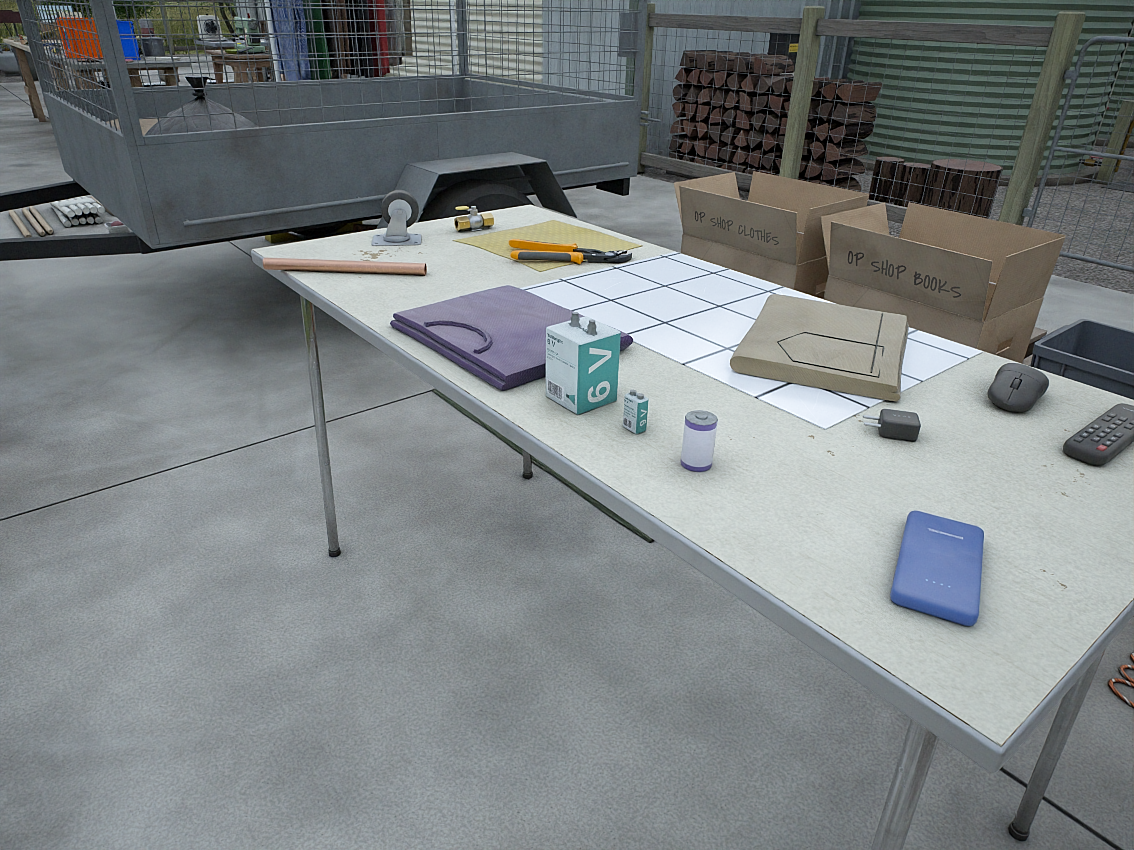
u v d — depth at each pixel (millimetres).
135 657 1597
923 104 6167
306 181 2693
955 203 4400
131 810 1298
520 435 921
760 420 949
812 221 2470
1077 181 6193
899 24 4314
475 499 2125
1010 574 699
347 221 3041
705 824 1296
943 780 1378
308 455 2311
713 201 2647
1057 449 900
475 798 1330
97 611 1713
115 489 2134
